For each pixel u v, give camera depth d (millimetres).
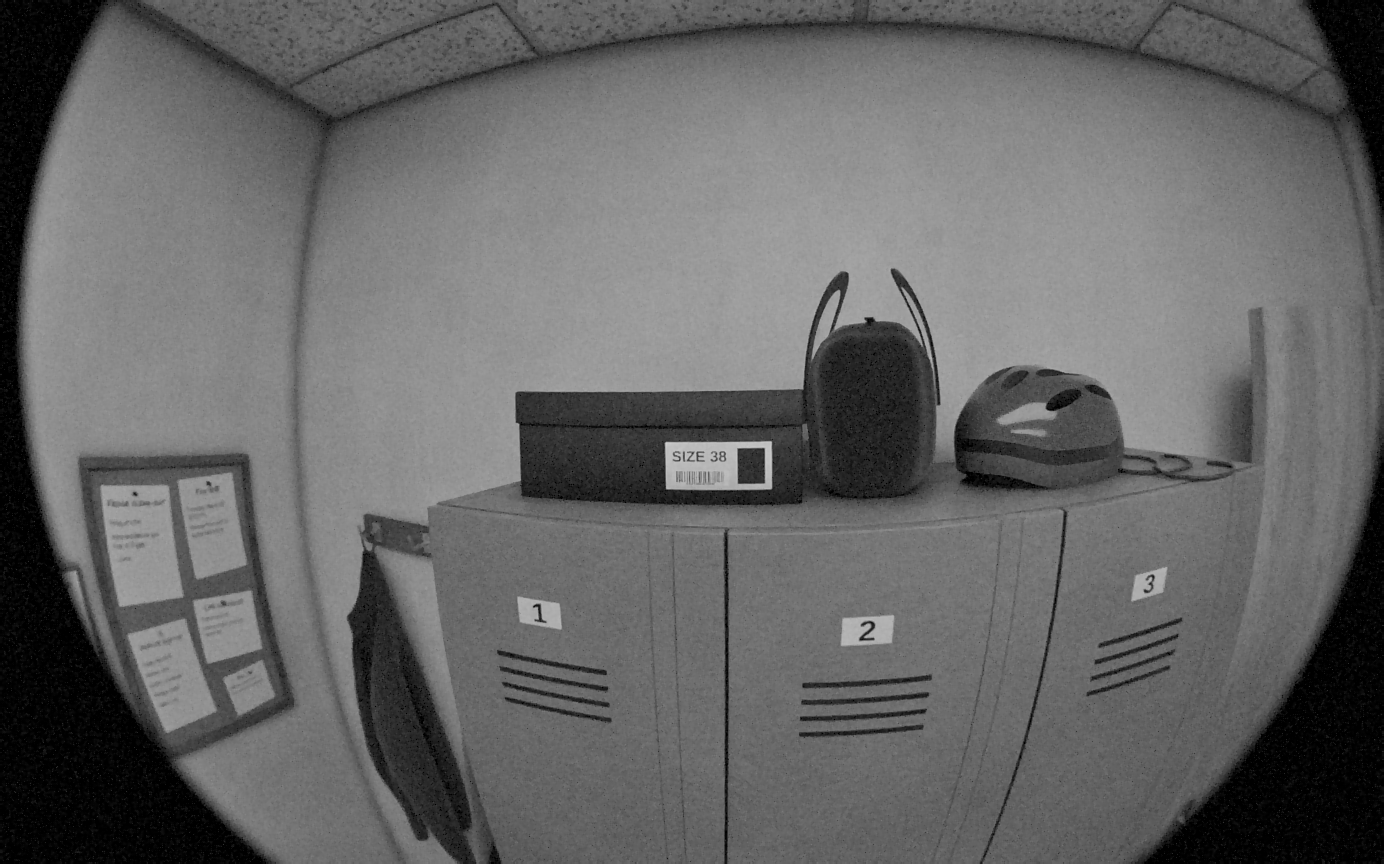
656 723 443
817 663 427
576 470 596
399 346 985
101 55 391
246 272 880
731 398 581
